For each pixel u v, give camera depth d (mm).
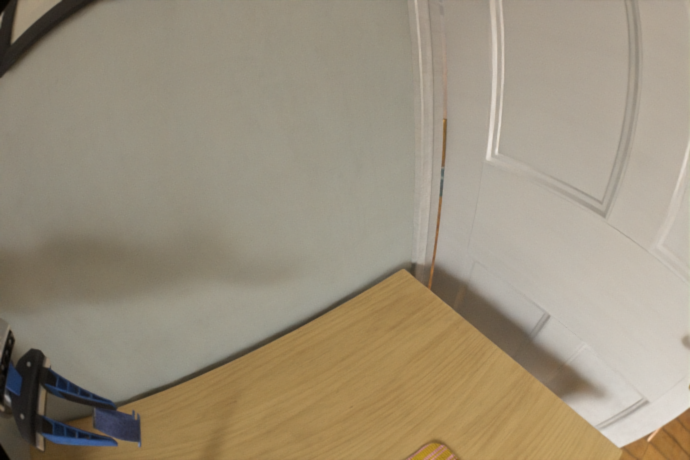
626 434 200
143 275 321
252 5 237
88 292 260
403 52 397
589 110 255
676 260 159
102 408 120
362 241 570
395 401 388
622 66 162
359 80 384
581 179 317
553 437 250
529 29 271
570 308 390
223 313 446
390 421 358
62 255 211
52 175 167
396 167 524
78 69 136
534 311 503
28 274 161
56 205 186
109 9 120
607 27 146
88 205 225
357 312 562
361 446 325
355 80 381
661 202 174
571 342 397
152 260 322
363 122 430
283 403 398
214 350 472
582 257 345
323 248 516
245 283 447
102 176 227
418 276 750
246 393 413
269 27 268
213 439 324
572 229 352
